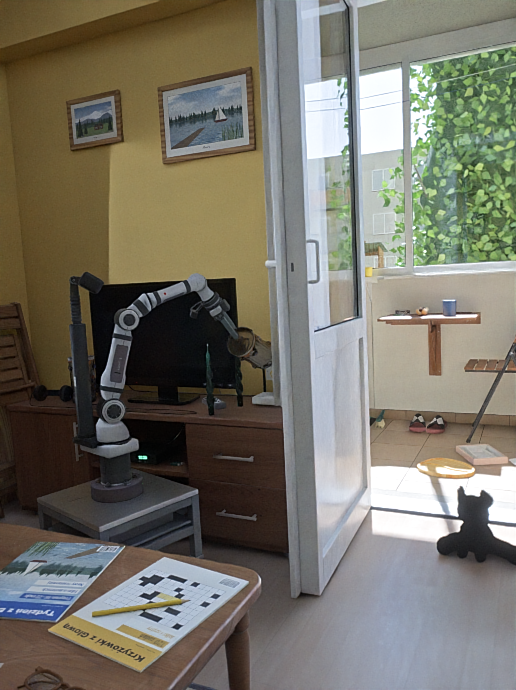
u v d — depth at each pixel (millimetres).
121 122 2674
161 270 2692
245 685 1079
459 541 2055
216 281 2302
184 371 2419
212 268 2578
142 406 2387
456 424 3843
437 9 3305
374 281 3800
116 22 2545
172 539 1881
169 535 1877
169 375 2453
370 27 3501
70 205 2869
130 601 1003
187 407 2324
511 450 3237
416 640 1603
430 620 1692
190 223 2597
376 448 3399
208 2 2405
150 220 2684
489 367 3342
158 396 2502
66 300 2955
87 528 1729
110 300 2535
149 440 2725
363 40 3689
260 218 2452
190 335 2385
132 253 2749
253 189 2449
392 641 1604
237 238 2509
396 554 2101
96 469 2448
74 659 859
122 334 1889
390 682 1443
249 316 2531
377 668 1497
